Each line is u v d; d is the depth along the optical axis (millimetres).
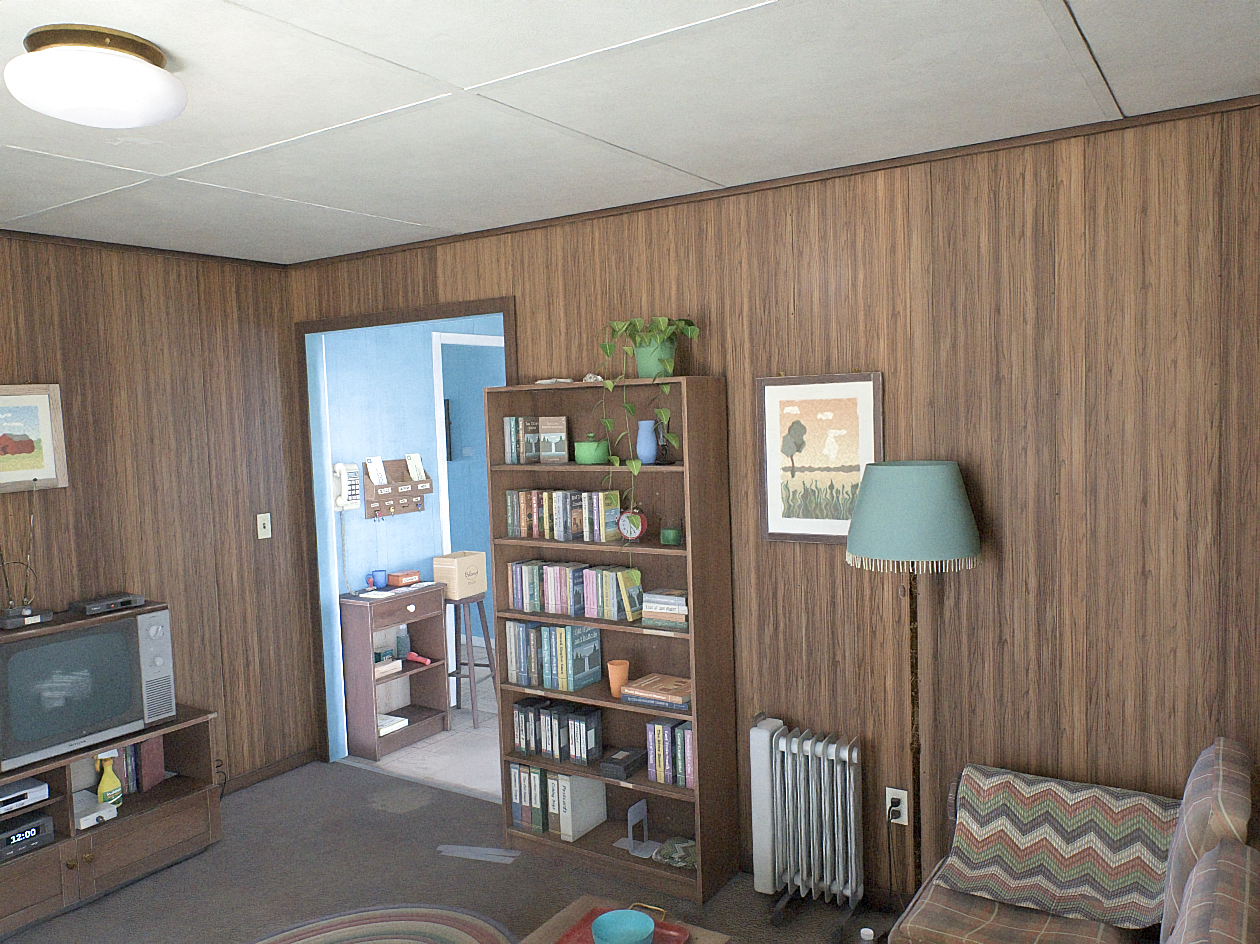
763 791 3127
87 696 3351
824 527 3191
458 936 3101
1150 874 2384
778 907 3088
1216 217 2535
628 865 3398
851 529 2833
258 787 4434
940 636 3020
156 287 4064
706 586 3245
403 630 5220
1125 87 2367
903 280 2999
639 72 2139
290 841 3854
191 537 4205
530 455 3652
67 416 3765
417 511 5318
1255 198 2485
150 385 4045
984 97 2406
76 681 3319
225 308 4336
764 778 3122
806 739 3128
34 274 3660
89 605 3422
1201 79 2326
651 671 3605
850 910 3054
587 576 3493
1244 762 2133
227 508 4351
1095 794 2539
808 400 3188
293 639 4654
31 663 3202
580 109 2387
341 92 2200
